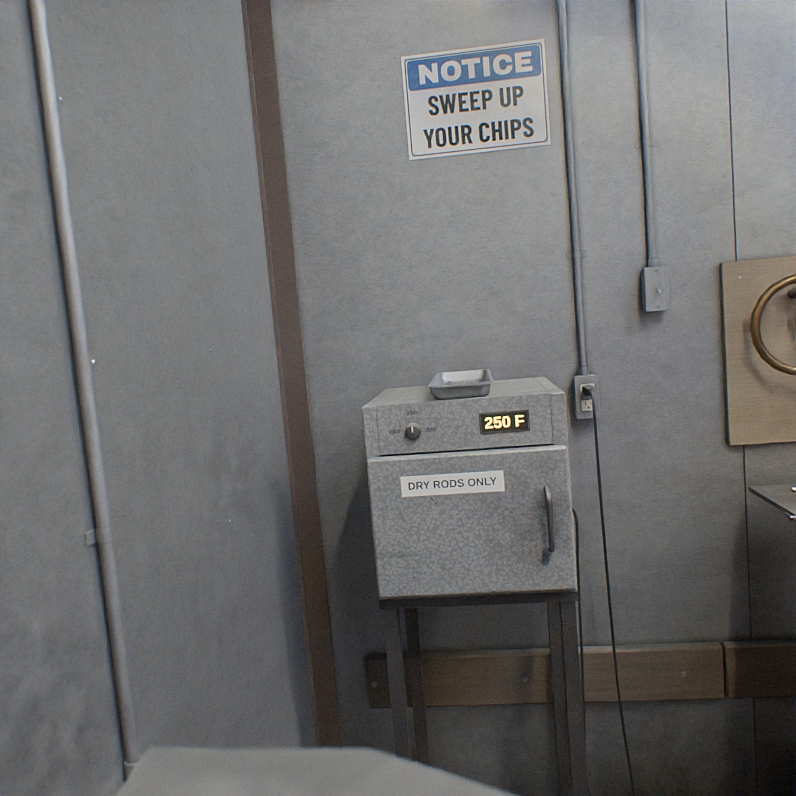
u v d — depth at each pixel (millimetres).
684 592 1926
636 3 1773
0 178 743
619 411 1894
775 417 1836
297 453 1983
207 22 1410
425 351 1929
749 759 1955
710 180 1813
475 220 1881
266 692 1463
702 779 1974
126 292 996
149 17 1140
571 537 1447
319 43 1874
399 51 1856
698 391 1869
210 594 1212
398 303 1923
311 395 1973
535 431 1464
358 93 1877
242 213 1541
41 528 768
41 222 809
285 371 1963
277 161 1906
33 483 760
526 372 1908
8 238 749
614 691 1936
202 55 1368
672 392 1876
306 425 1973
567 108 1810
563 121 1833
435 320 1918
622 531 1926
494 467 1447
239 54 1605
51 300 817
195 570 1158
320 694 2050
